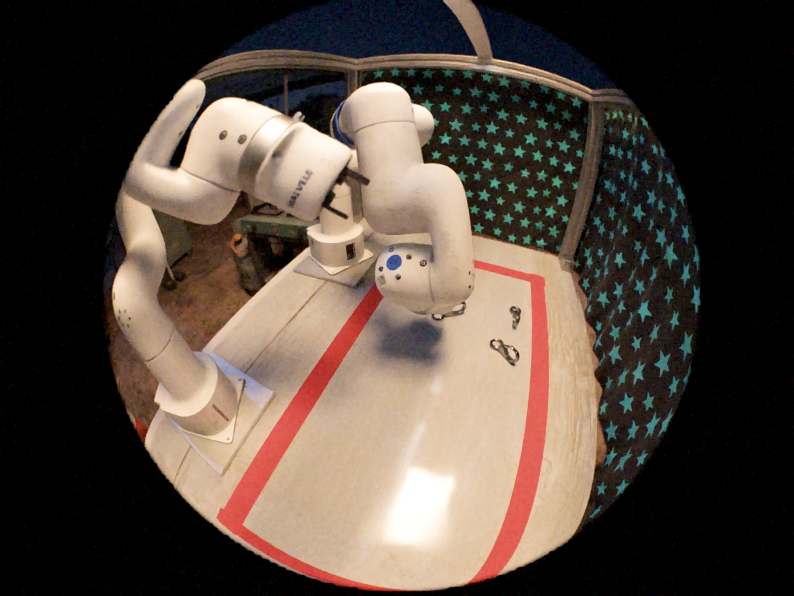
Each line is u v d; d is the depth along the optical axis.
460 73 0.514
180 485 0.179
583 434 0.306
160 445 0.228
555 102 0.467
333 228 0.583
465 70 0.503
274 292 0.577
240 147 0.149
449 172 0.265
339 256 0.607
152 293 0.194
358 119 0.252
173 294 1.779
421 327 0.504
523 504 0.236
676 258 0.192
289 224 1.166
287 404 0.365
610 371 0.350
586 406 0.346
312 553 0.176
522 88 0.479
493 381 0.407
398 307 0.546
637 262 0.331
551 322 0.511
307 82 4.199
